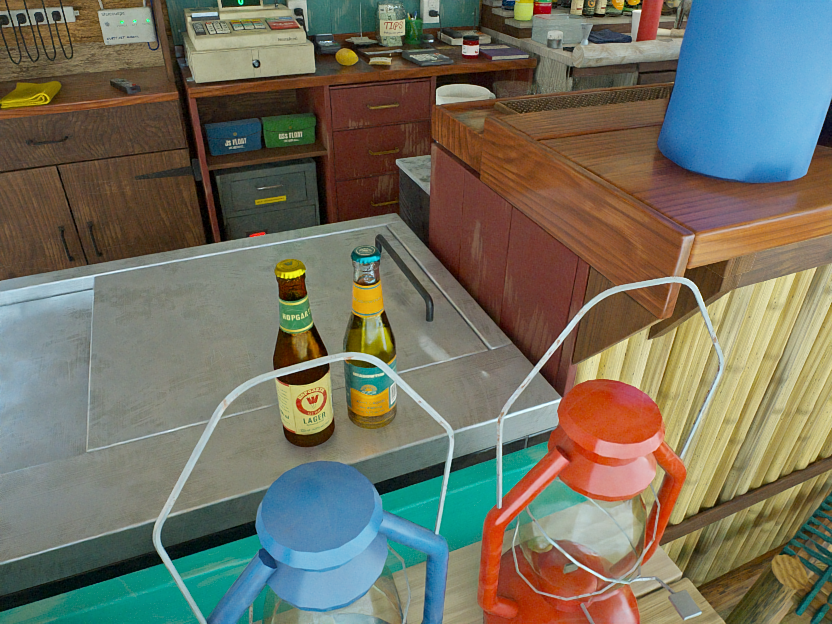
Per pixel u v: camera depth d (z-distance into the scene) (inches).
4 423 30.52
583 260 28.61
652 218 23.67
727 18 23.63
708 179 27.16
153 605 18.03
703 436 41.70
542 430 32.15
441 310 37.96
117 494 25.78
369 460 27.93
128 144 82.98
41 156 79.41
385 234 46.40
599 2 105.62
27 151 78.43
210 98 99.20
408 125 94.14
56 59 89.27
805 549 27.62
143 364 33.18
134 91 80.97
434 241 45.25
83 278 40.73
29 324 37.73
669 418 38.20
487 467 21.79
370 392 27.85
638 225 24.45
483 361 33.71
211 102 99.58
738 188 26.36
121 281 40.33
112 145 82.23
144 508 25.22
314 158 100.94
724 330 36.09
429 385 32.00
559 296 31.08
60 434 29.99
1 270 84.76
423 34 100.45
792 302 37.29
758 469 48.86
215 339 35.17
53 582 24.41
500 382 32.26
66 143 79.82
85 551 24.19
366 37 102.23
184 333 35.61
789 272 34.35
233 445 28.28
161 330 35.82
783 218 24.27
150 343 34.76
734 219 23.71
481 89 47.85
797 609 26.09
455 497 21.09
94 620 17.39
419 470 29.78
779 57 23.30
